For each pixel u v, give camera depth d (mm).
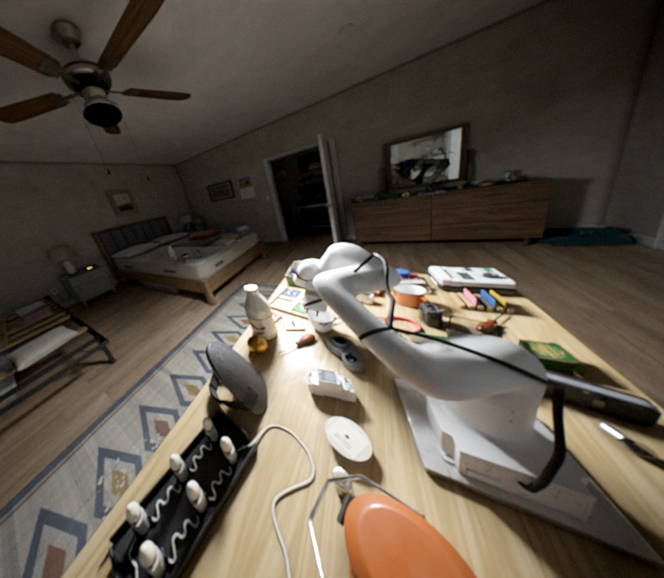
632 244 1643
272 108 2603
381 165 2612
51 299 2489
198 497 323
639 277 1304
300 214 4696
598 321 1076
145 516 323
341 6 1245
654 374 815
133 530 313
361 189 2845
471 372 254
